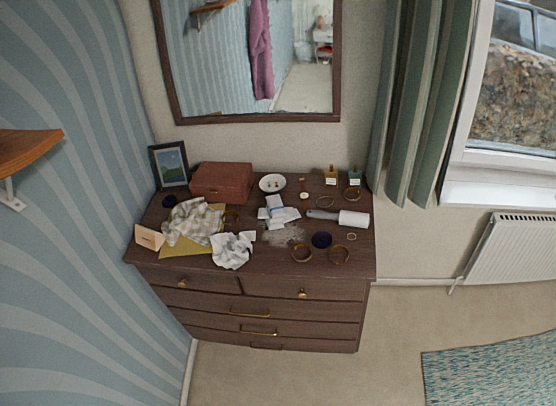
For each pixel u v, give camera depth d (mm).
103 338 835
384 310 1849
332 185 1276
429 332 1744
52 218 639
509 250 1538
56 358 635
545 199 1287
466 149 1350
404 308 1856
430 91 913
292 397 1485
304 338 1400
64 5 629
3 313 536
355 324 1262
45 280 613
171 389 1280
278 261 1025
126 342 981
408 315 1824
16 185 545
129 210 1074
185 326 1419
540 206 1255
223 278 1048
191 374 1523
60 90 628
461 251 1719
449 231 1600
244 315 1270
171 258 1018
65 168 681
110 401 808
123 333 971
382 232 1620
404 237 1644
